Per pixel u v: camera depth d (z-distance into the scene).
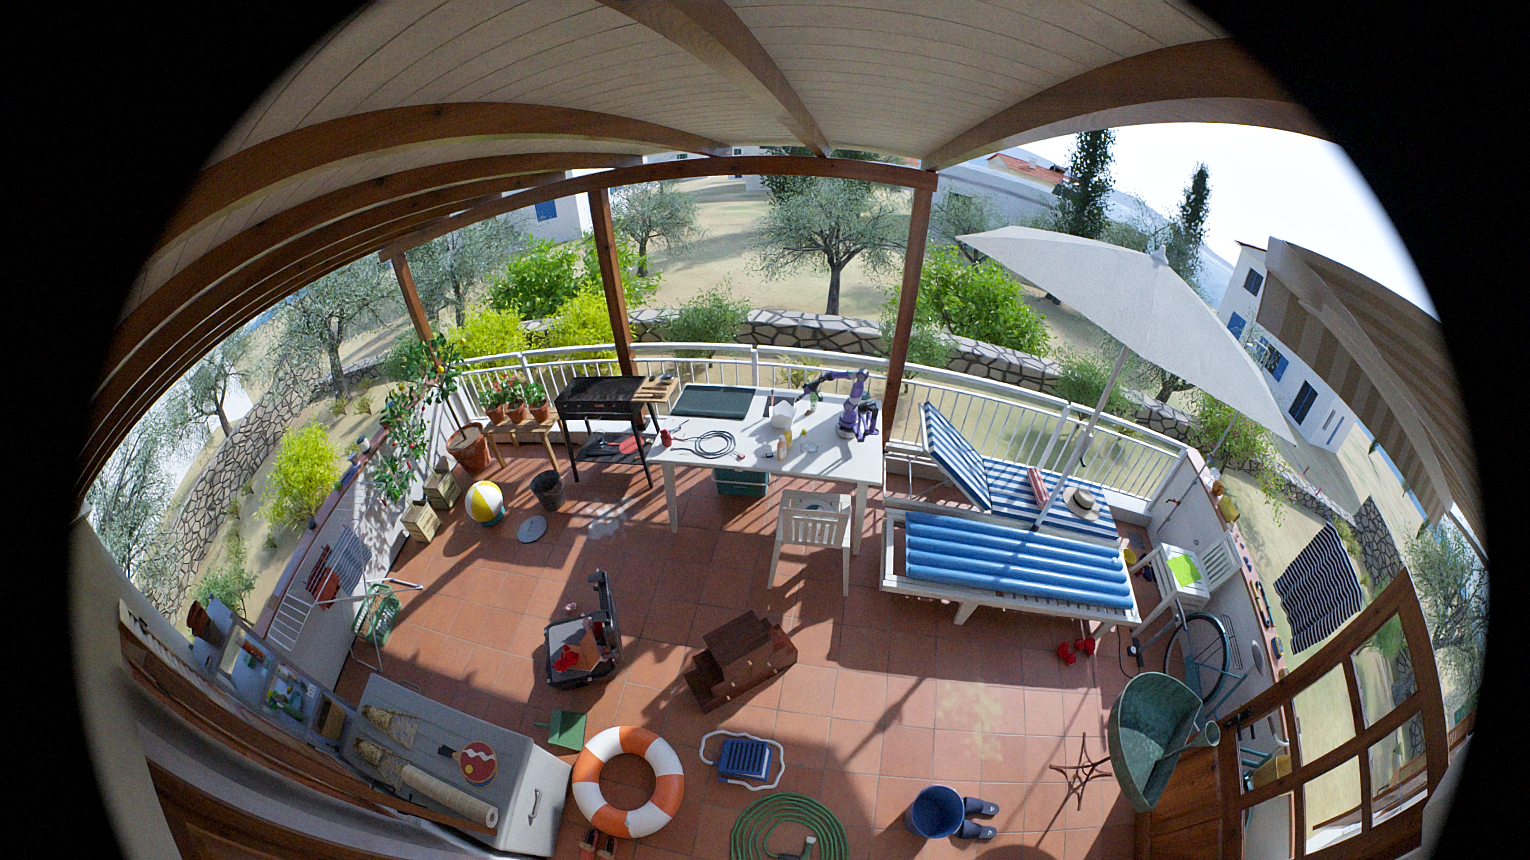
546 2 0.144
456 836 1.614
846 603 2.988
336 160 0.218
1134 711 1.917
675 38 0.275
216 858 0.197
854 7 0.255
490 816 1.617
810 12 0.285
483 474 3.722
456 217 2.025
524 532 3.281
